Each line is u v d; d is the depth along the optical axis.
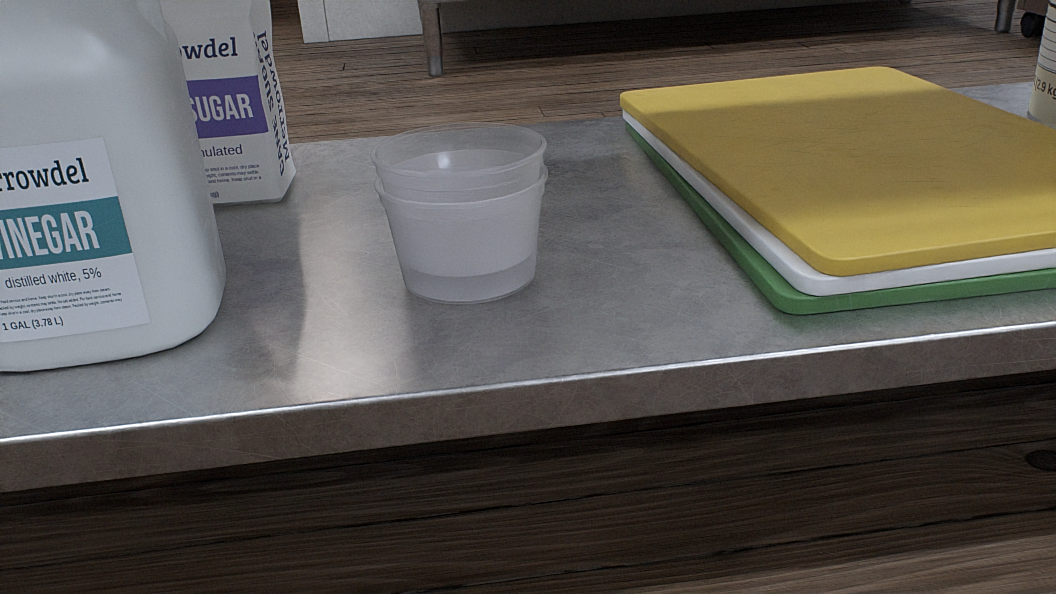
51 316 0.546
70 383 0.550
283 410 0.515
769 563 0.670
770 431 0.817
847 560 0.669
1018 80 1.869
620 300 0.614
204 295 0.593
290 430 0.520
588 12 2.687
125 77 0.512
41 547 0.725
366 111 1.898
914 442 0.793
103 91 0.506
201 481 0.792
